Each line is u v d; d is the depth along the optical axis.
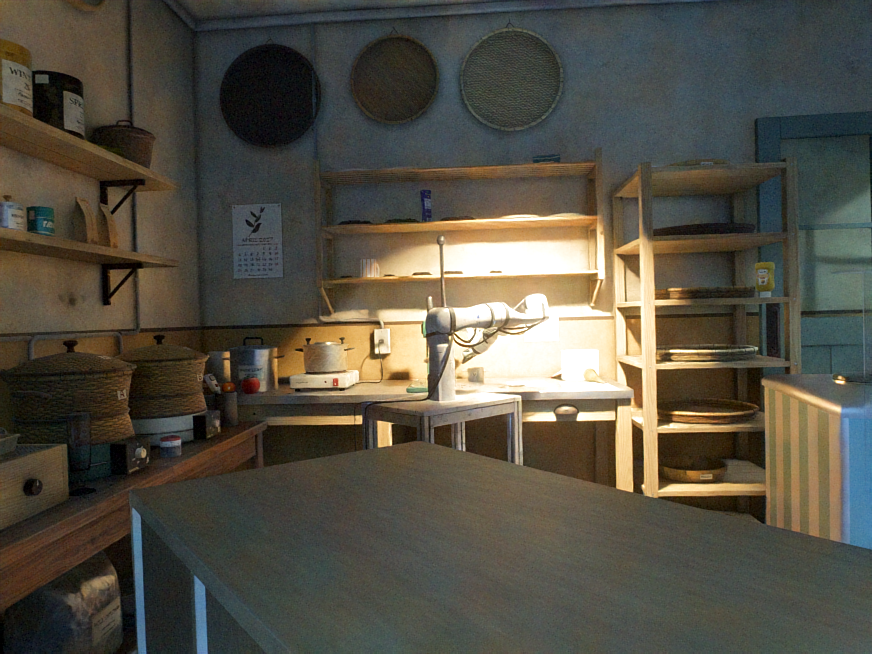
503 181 3.091
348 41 3.134
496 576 0.640
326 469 1.119
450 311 2.170
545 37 3.065
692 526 0.772
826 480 1.549
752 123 3.002
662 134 3.033
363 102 3.122
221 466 2.181
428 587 0.618
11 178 1.911
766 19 2.990
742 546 0.701
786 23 2.984
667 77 3.027
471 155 3.100
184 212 3.054
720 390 3.031
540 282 3.085
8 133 1.748
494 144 3.091
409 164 3.122
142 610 1.000
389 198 3.132
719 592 0.588
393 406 2.074
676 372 3.045
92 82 2.331
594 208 3.061
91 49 2.328
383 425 2.580
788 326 2.468
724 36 3.005
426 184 3.118
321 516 0.851
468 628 0.534
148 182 2.411
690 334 3.038
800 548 0.689
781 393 1.918
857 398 1.534
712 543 0.713
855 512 1.443
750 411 2.557
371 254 3.142
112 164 2.125
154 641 0.950
